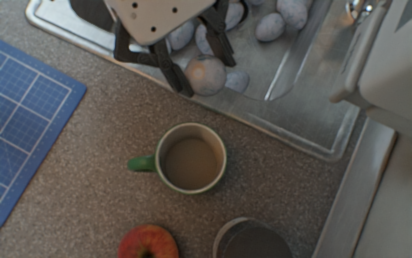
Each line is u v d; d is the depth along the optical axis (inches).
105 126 20.64
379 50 12.09
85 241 19.49
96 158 20.30
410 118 12.33
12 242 19.37
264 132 20.73
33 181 19.97
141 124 20.72
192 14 14.77
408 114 12.14
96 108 20.81
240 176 20.37
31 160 20.06
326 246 18.84
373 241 15.23
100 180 20.09
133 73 21.23
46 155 20.24
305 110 21.07
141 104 20.93
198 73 15.56
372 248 15.06
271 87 28.32
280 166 20.54
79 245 19.45
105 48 21.34
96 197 19.92
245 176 20.38
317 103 21.17
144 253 17.22
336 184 20.45
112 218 19.75
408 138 16.30
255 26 29.23
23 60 21.07
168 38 27.73
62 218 19.67
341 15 22.22
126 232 19.64
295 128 20.86
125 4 13.51
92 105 20.83
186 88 15.69
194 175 20.02
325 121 20.99
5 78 20.85
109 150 20.40
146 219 19.79
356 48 14.17
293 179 20.43
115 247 19.48
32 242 19.40
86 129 20.57
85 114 20.73
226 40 16.28
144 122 20.75
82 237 19.52
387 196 15.78
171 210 19.92
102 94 20.97
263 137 20.81
